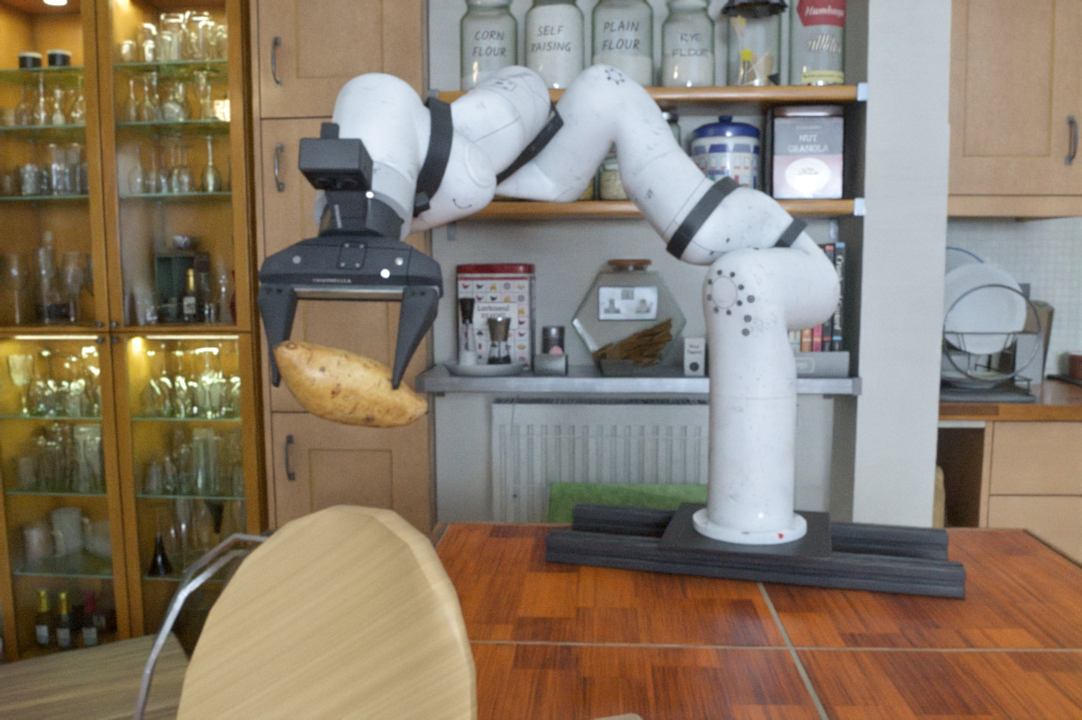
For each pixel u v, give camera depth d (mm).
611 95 1028
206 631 139
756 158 2003
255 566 135
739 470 956
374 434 2213
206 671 139
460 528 1133
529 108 935
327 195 629
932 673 718
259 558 135
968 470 2150
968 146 2144
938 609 852
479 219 2170
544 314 2236
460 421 2285
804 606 866
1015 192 2141
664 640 791
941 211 1931
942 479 2090
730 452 960
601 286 2211
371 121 690
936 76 1898
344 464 2235
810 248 1011
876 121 1918
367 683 132
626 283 2213
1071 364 2396
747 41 2123
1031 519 2072
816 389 1957
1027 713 648
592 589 918
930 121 1910
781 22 2112
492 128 886
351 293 651
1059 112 2111
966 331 2132
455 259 2236
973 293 2143
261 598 136
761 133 2146
